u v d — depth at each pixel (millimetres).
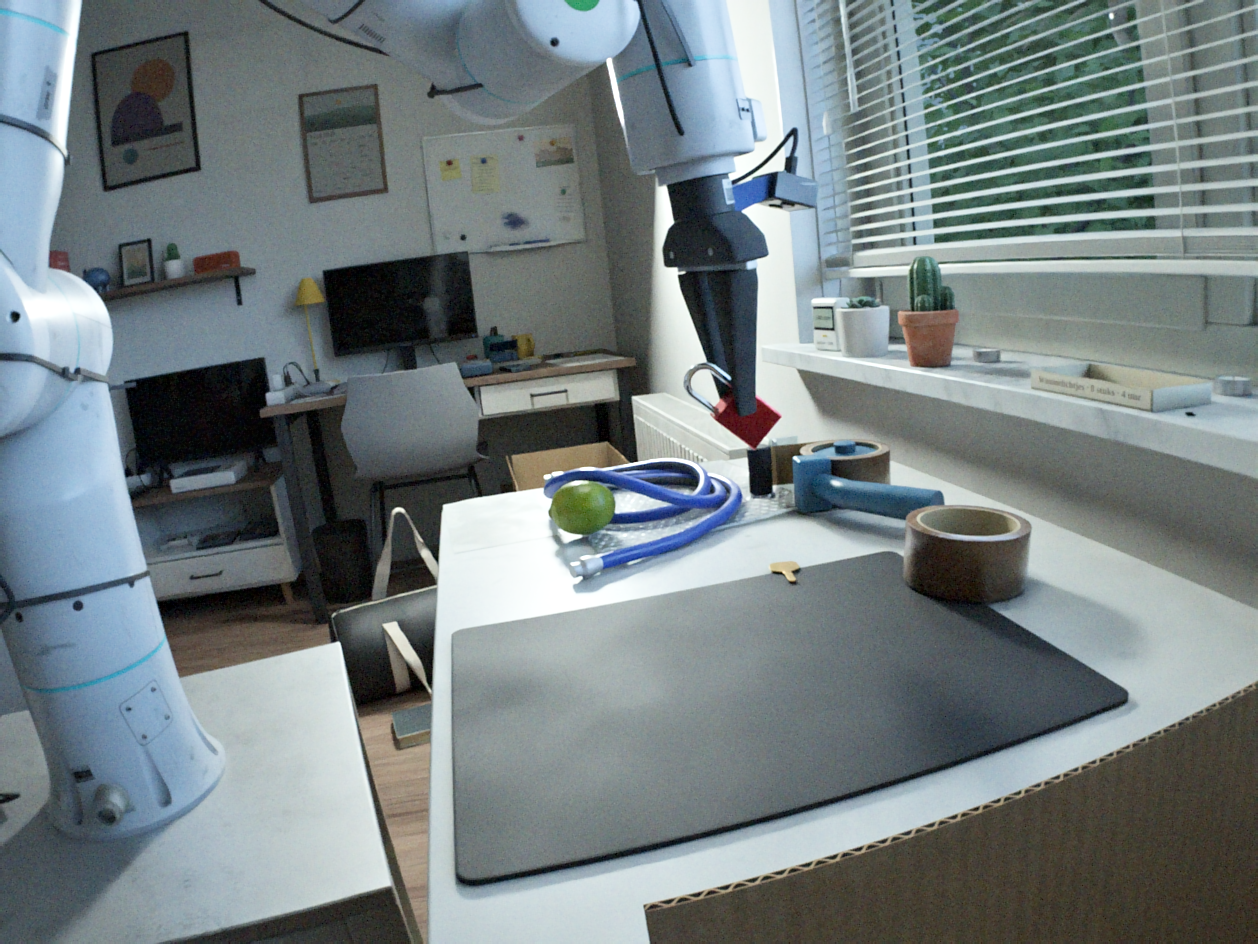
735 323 591
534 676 519
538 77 518
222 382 2646
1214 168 661
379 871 461
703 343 644
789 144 1319
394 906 450
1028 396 735
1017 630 502
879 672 475
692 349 2077
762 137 602
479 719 469
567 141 2867
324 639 2373
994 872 206
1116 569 581
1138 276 788
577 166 2896
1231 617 471
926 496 685
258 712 675
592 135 2893
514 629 597
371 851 481
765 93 1348
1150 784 219
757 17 1310
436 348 2943
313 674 747
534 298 2985
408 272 2742
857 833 339
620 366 2502
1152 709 390
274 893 439
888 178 1274
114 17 2366
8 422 387
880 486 727
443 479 2495
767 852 335
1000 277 1039
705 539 771
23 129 371
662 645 546
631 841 348
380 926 449
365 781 562
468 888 328
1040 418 722
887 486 722
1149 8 668
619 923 301
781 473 907
